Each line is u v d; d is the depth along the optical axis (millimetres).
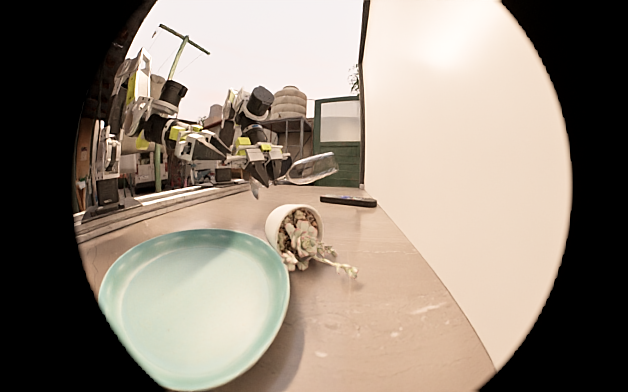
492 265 54
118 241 78
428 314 85
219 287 112
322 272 172
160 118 163
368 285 144
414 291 121
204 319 67
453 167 131
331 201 530
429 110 173
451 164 134
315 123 2637
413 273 152
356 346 71
